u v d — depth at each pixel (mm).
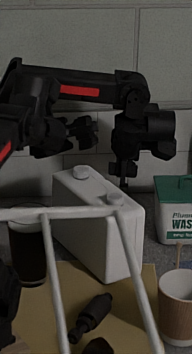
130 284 1851
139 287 1151
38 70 1808
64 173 1932
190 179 2008
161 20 1999
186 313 1629
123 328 1724
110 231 1782
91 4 1966
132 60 2034
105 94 1816
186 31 2017
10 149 1503
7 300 1594
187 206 1934
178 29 2013
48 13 1960
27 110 1543
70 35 1989
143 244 1984
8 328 1623
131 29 2000
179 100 2092
